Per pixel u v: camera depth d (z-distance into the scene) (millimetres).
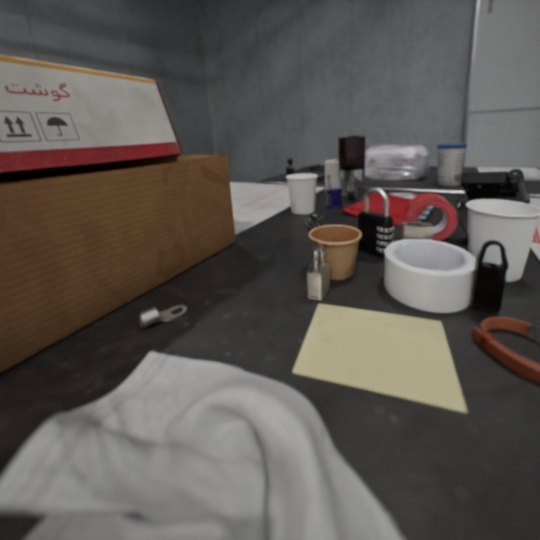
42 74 377
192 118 4632
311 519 122
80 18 3140
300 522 125
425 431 184
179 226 401
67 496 112
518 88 2863
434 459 168
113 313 324
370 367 234
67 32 3042
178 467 143
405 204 683
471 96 3059
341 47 3717
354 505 144
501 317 268
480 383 216
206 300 342
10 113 339
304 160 4349
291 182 664
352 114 3848
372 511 144
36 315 262
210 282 384
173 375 232
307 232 559
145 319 291
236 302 335
